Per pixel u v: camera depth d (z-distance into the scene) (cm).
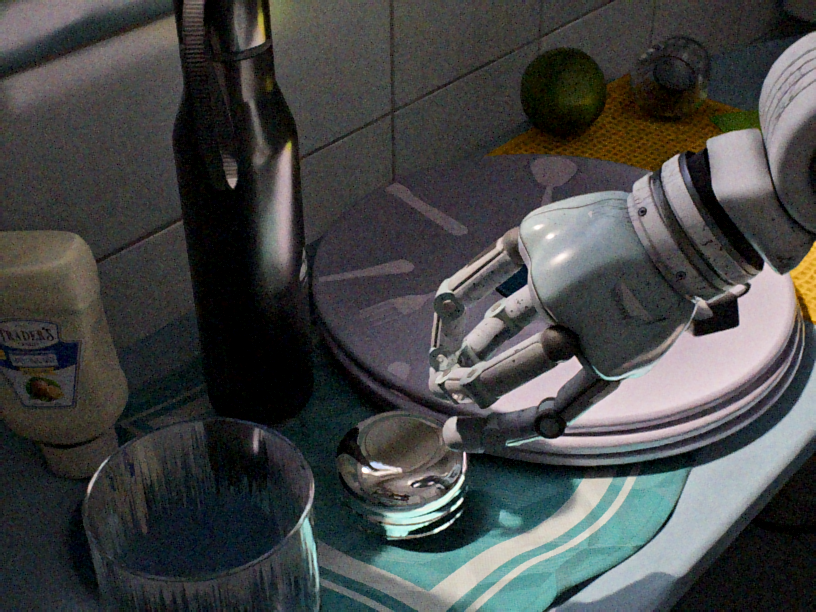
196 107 57.9
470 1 101.5
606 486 67.9
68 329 62.2
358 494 63.5
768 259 47.5
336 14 89.8
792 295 78.1
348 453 64.9
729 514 66.3
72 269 60.5
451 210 86.8
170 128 82.0
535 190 89.1
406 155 103.2
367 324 75.6
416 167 105.0
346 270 80.6
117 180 80.3
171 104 81.2
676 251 47.9
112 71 76.4
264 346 68.4
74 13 72.6
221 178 59.5
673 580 62.6
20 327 62.0
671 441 68.7
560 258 49.4
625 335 49.5
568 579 62.0
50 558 63.9
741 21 142.3
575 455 68.2
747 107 105.9
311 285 84.2
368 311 76.8
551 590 61.4
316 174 95.3
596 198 51.2
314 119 92.6
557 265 49.3
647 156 98.3
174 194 84.6
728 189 46.5
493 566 62.9
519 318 56.9
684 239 47.7
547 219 50.9
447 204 87.5
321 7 88.4
